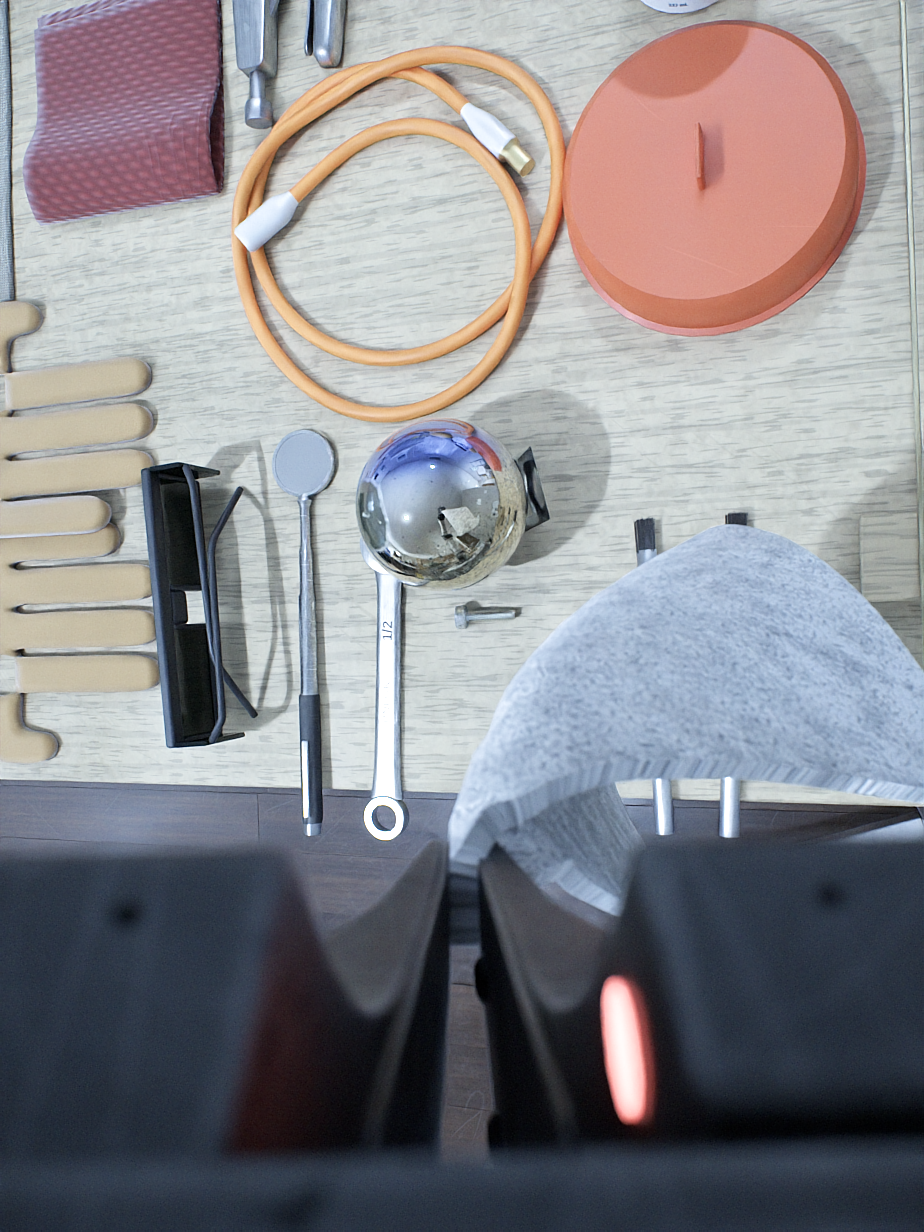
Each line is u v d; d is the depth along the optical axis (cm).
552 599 50.5
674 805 128.0
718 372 47.6
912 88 44.7
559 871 15.5
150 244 58.1
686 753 16.4
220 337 56.7
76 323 59.9
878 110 45.2
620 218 46.0
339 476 54.3
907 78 43.7
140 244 58.4
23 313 60.3
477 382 51.0
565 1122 5.9
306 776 53.7
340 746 54.5
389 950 9.2
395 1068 6.8
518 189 50.8
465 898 13.5
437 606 52.5
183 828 152.5
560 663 18.6
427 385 52.6
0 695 62.1
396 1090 6.9
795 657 21.7
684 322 46.9
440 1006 11.9
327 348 53.7
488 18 51.2
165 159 55.9
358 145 53.0
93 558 59.8
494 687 51.6
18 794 162.9
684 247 45.1
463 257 51.8
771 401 46.9
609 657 19.0
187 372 57.4
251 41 53.9
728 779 47.0
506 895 11.2
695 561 26.3
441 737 52.6
